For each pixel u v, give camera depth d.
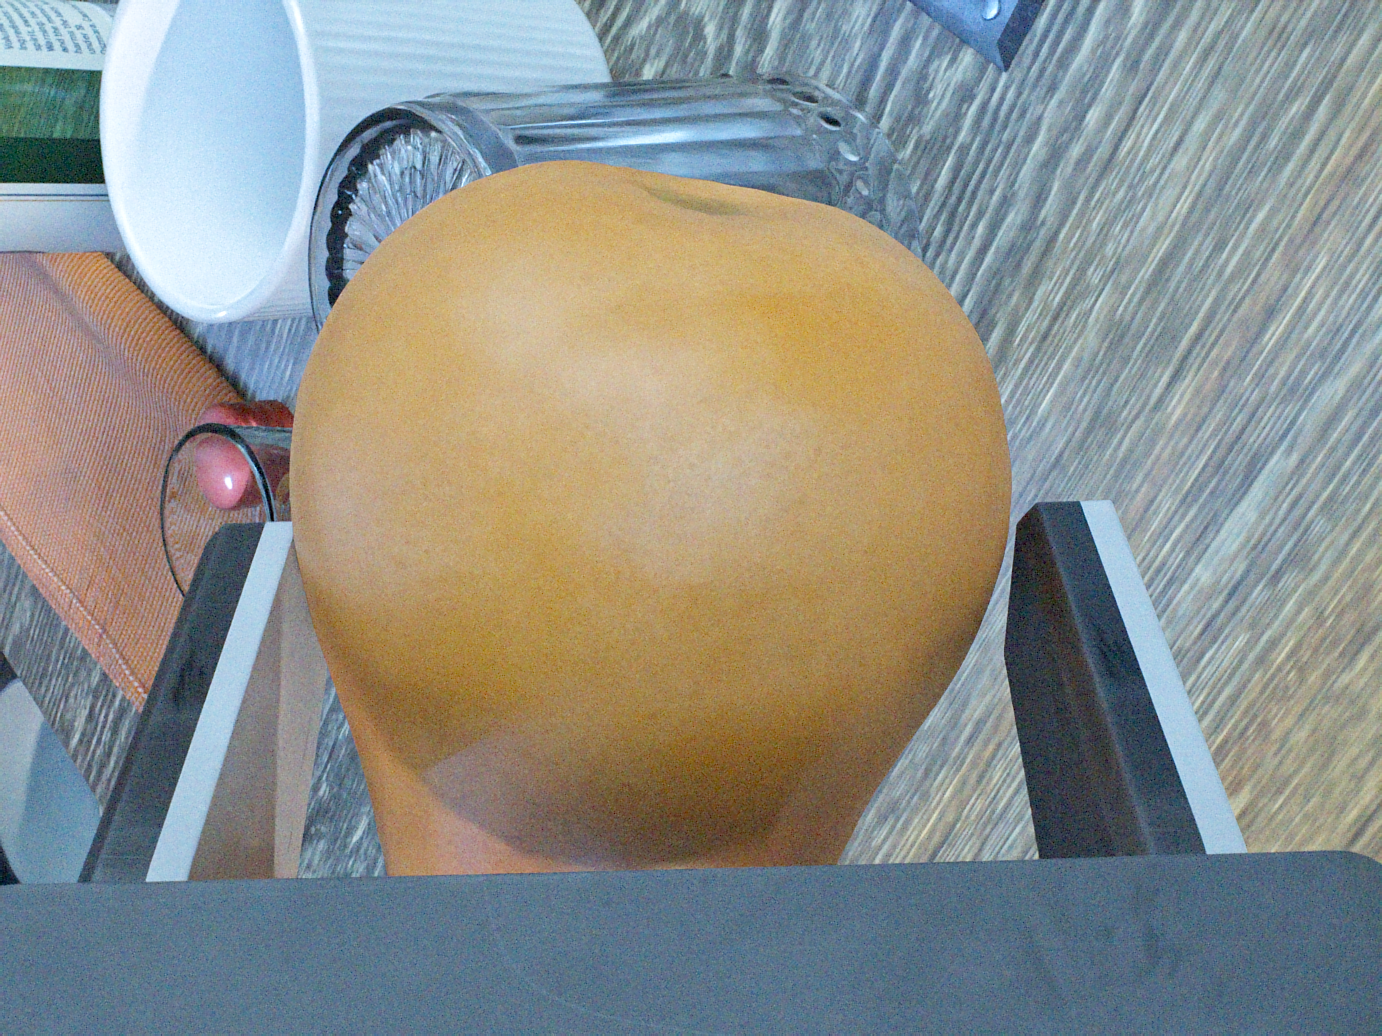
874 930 0.121
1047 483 0.375
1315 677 0.339
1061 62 0.362
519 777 0.165
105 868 0.142
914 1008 0.116
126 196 0.435
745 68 0.418
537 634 0.157
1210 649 0.354
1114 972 0.118
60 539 0.648
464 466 0.157
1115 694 0.157
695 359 0.156
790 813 0.171
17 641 0.686
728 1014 0.116
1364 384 0.327
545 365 0.157
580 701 0.159
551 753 0.163
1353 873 0.124
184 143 0.447
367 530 0.163
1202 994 0.117
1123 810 0.146
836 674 0.162
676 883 0.125
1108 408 0.363
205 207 0.448
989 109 0.375
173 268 0.431
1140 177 0.353
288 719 0.178
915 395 0.163
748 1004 0.117
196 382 0.572
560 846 0.169
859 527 0.158
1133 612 0.168
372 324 0.166
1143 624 0.166
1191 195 0.347
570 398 0.155
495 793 0.168
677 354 0.156
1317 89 0.328
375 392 0.163
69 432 0.638
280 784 0.174
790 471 0.155
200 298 0.422
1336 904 0.122
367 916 0.123
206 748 0.154
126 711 0.636
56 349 0.638
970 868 0.125
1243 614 0.348
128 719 0.636
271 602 0.172
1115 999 0.116
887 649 0.165
